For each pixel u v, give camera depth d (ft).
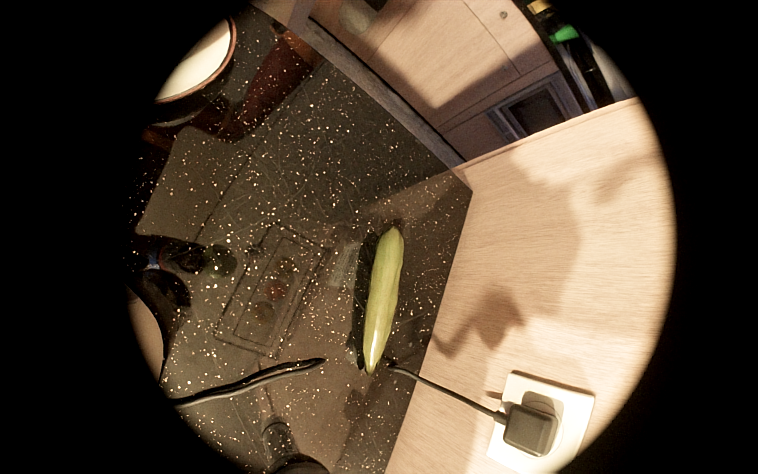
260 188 0.784
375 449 0.922
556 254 0.877
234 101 0.749
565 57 3.240
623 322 0.608
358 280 0.958
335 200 0.934
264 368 0.736
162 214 0.615
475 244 1.231
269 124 0.814
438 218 1.246
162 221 0.614
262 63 0.808
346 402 0.879
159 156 0.614
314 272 0.863
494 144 5.165
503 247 1.088
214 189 0.704
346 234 0.947
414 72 4.322
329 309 0.881
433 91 4.553
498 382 0.812
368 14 3.408
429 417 0.943
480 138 5.164
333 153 0.946
